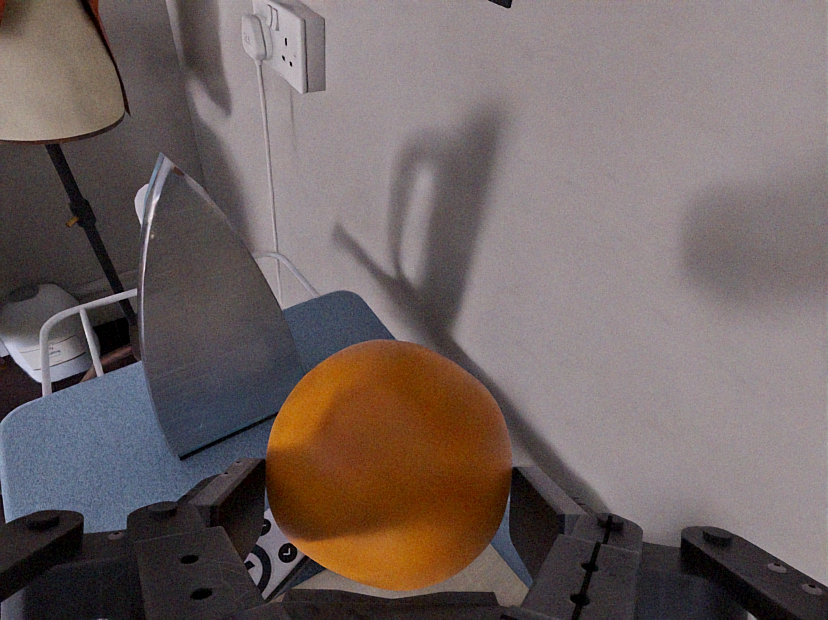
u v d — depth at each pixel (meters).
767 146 0.224
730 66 0.225
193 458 0.395
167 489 0.374
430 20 0.387
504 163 0.376
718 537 0.081
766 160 0.227
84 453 0.386
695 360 0.297
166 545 0.063
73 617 0.074
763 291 0.249
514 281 0.417
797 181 0.219
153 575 0.055
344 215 0.671
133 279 1.516
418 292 0.570
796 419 0.257
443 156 0.438
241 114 0.910
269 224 1.017
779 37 0.205
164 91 1.233
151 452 0.394
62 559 0.074
